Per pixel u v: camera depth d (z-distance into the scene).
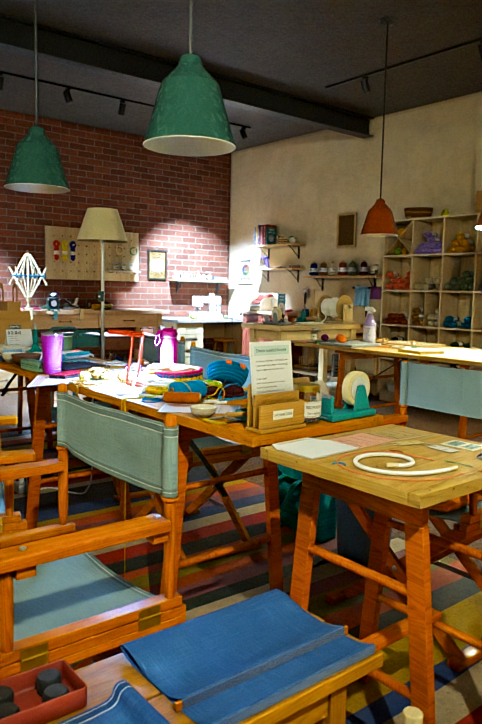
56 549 1.168
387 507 1.394
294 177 8.055
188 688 1.081
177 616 1.374
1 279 7.191
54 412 4.854
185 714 1.025
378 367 6.796
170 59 5.399
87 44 5.028
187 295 8.757
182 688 1.085
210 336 9.020
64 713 1.015
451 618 2.261
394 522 1.765
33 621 1.337
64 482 1.758
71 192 7.604
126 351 8.253
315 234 7.824
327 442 1.621
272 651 1.198
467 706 1.779
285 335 4.880
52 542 1.193
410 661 1.367
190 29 1.860
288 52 5.186
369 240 7.190
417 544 1.338
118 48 5.139
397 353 4.139
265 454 1.562
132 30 4.807
